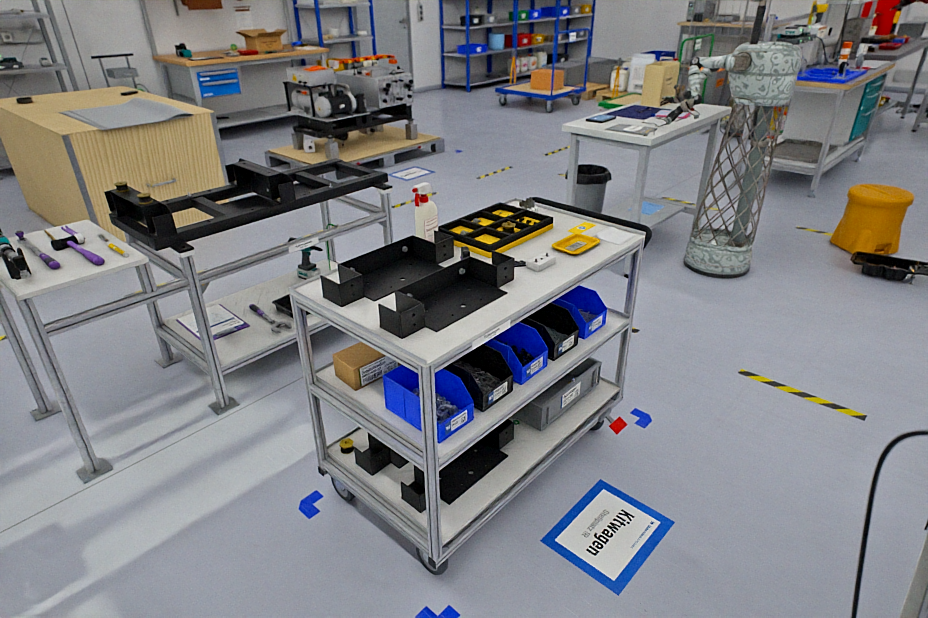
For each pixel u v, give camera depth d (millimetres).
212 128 4456
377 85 5941
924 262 3807
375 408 1867
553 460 2230
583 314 2305
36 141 4232
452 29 10046
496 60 11049
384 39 9124
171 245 2439
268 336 2913
